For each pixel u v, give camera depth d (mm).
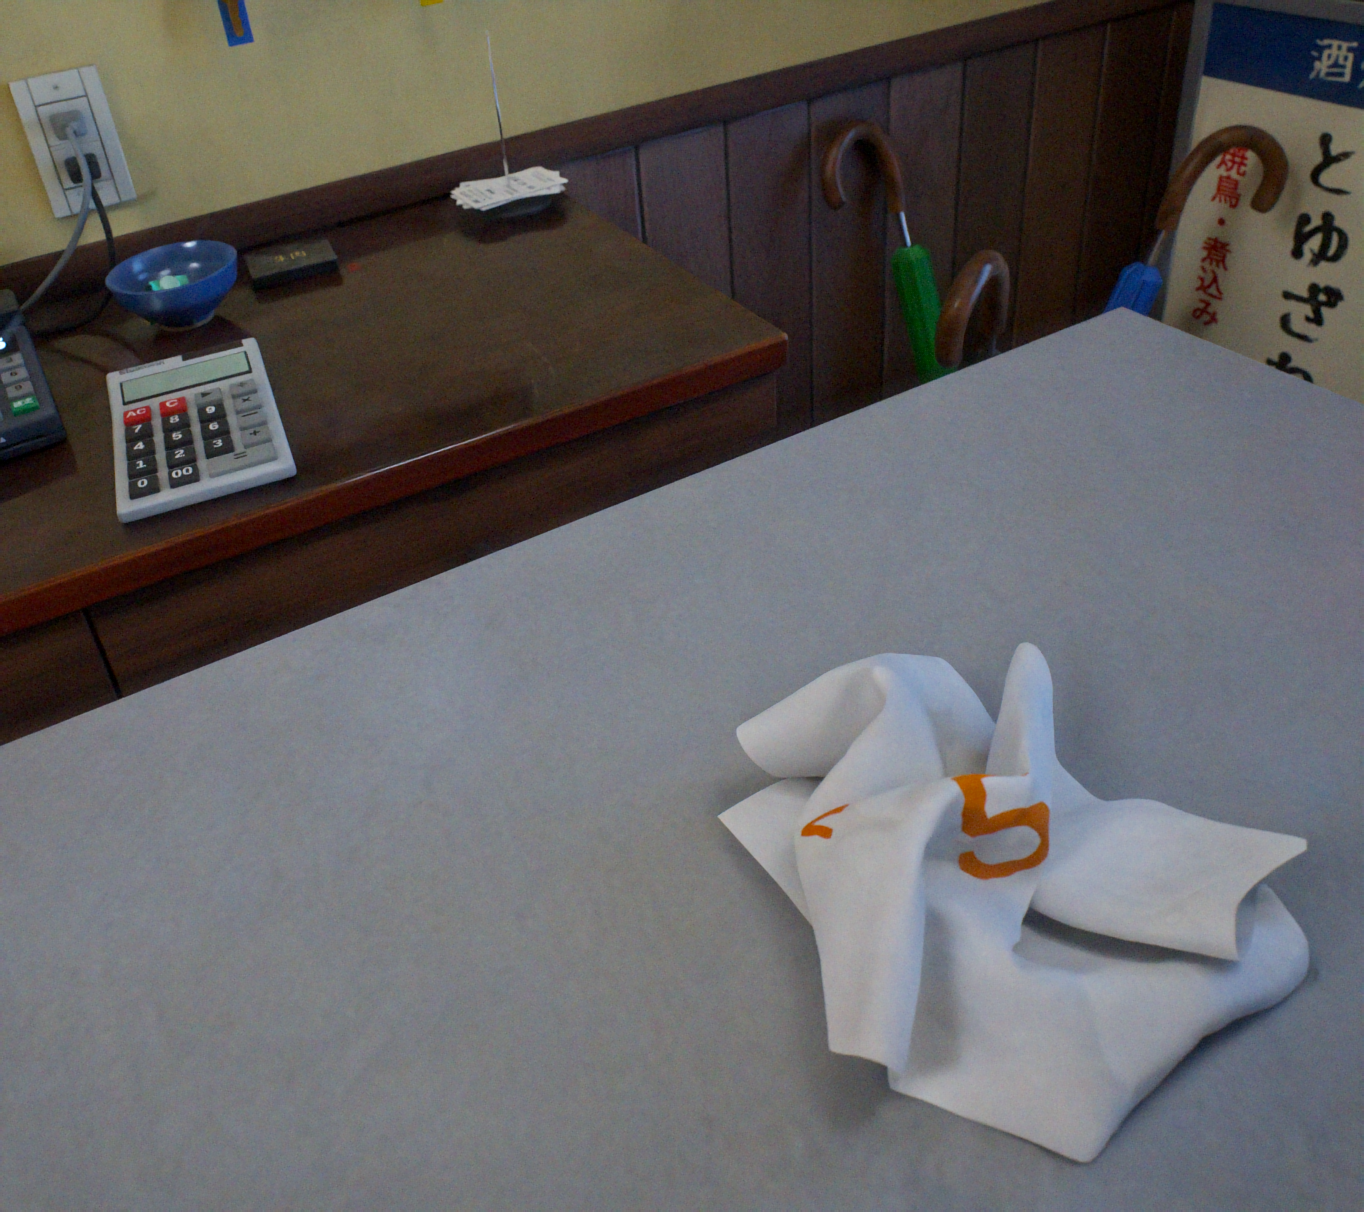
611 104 1197
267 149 1072
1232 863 394
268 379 855
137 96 1008
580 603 634
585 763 536
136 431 773
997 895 415
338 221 1121
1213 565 601
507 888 483
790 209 1347
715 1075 407
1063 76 1434
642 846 493
